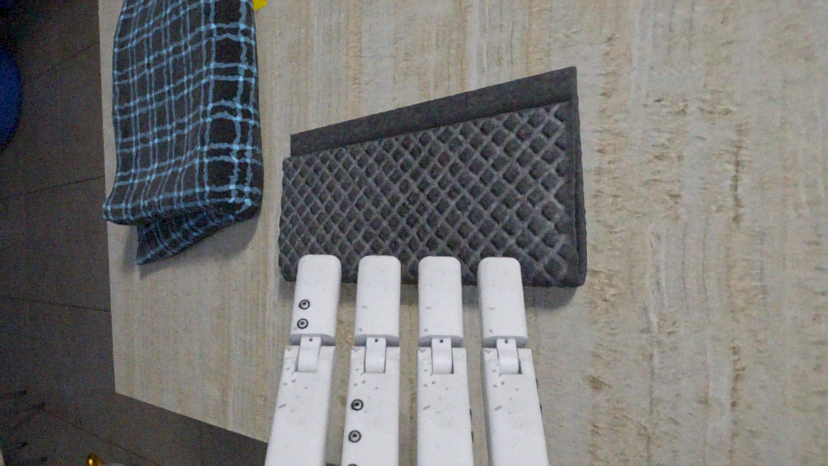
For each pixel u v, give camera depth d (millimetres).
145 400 543
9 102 2728
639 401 252
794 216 214
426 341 182
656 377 247
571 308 271
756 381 223
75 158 2403
